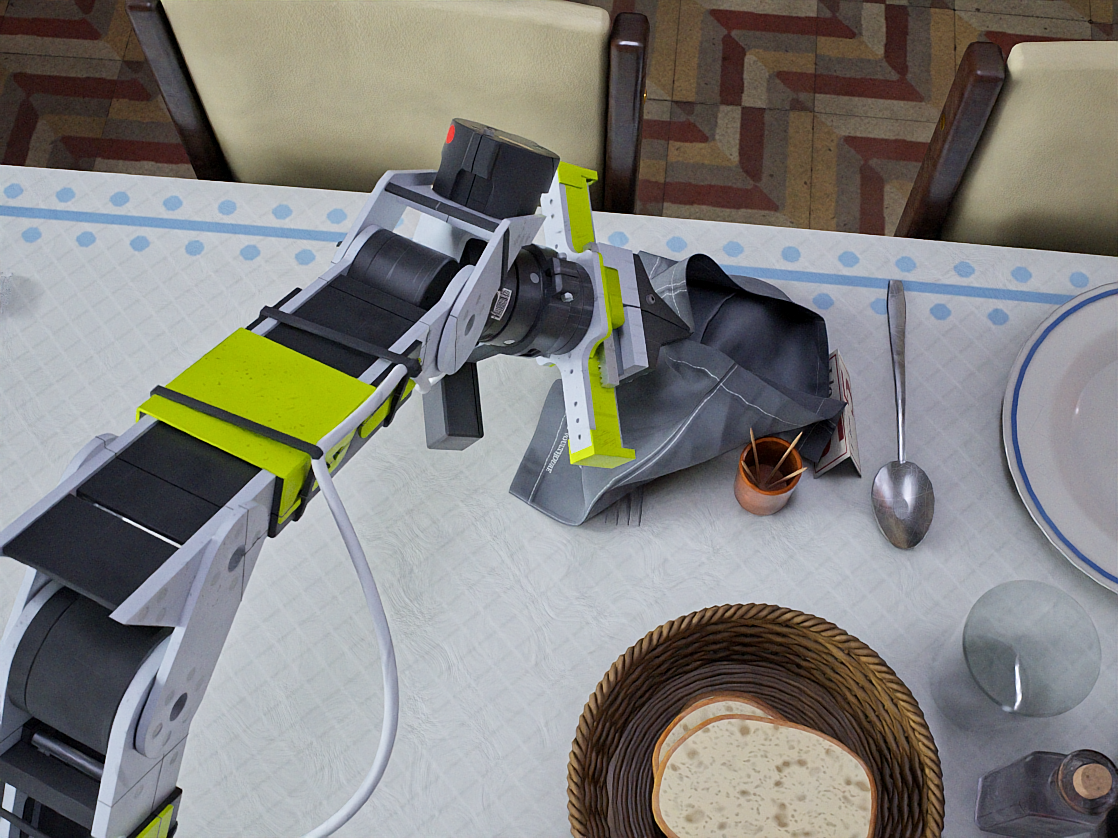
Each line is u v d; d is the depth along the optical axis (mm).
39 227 975
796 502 888
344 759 832
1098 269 947
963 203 956
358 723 840
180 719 523
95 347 938
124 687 490
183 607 490
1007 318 934
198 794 825
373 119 942
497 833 814
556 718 839
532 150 707
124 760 499
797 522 883
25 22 1969
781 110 1887
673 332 840
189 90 939
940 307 938
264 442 534
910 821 778
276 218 974
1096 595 861
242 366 570
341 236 967
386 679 510
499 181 700
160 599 468
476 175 703
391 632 861
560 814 817
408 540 883
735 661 844
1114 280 944
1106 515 871
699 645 822
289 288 953
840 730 829
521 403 917
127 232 972
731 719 768
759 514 880
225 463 525
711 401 831
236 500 507
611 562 875
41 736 533
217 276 957
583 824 757
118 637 499
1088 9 1943
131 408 921
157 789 545
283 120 950
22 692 500
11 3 1982
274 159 995
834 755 759
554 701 843
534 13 840
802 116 1883
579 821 757
